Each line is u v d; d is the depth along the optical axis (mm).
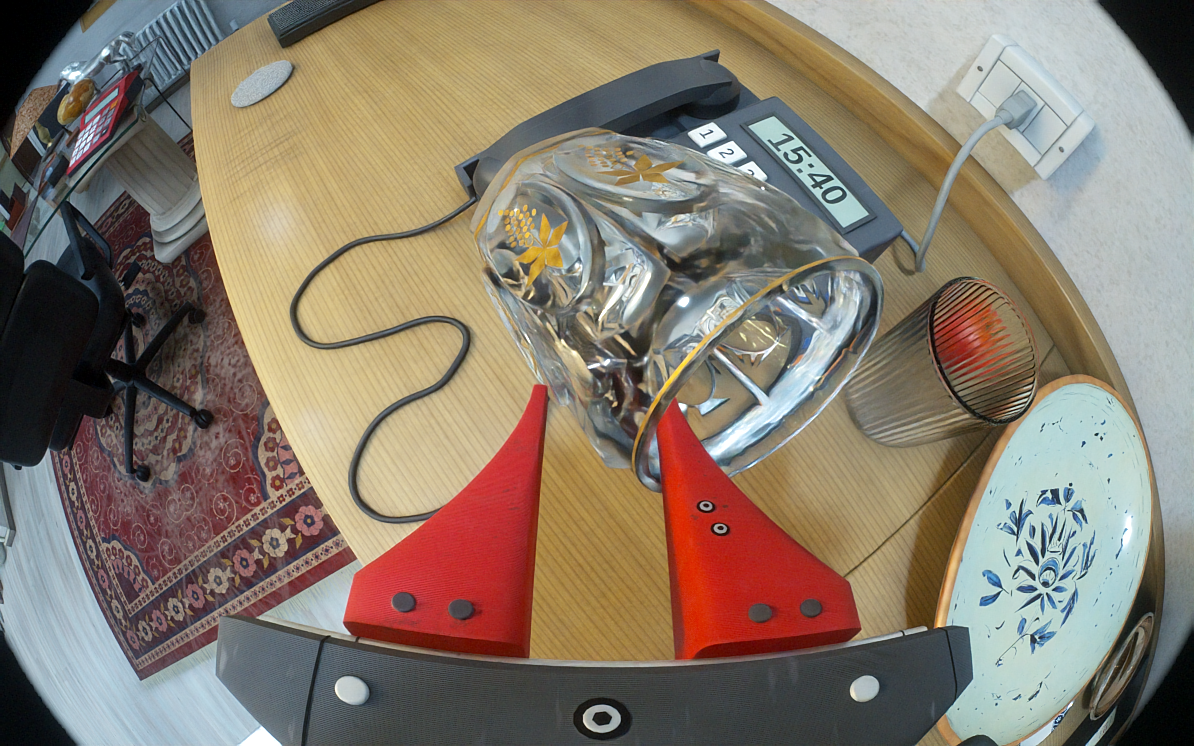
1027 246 311
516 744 61
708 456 128
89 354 747
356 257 348
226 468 1180
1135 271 216
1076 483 288
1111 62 97
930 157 351
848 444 314
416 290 341
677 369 108
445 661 72
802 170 298
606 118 297
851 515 302
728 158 304
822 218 292
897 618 281
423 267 345
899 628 279
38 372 521
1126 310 246
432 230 353
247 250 353
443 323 334
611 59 406
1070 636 244
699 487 118
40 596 948
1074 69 151
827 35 364
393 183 366
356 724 59
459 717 63
